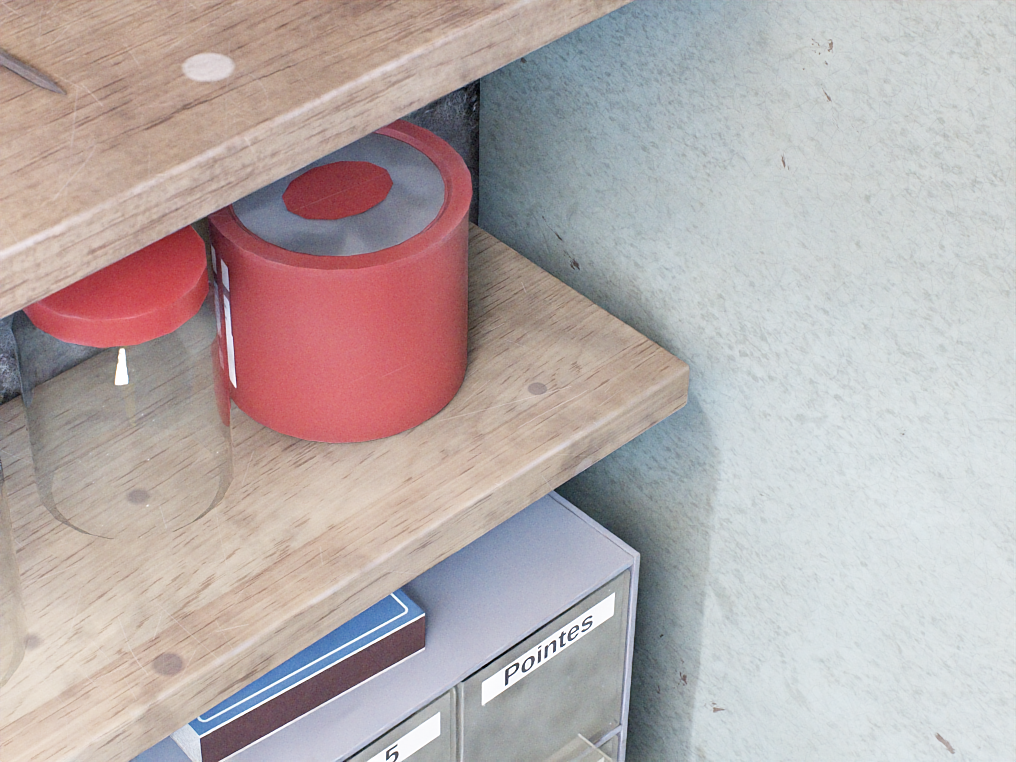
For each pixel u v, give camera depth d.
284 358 0.924
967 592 1.016
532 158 1.107
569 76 1.060
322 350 0.917
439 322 0.933
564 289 1.026
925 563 1.028
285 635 0.882
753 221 1.011
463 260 0.935
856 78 0.929
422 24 0.754
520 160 1.115
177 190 0.698
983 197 0.907
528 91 1.087
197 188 0.703
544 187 1.110
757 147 0.989
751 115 0.983
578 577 1.051
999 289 0.922
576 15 0.788
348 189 0.930
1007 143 0.886
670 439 1.125
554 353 0.994
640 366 0.989
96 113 0.714
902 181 0.935
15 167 0.693
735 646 1.161
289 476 0.935
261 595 0.886
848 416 1.022
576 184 1.091
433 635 1.024
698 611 1.171
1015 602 0.996
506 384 0.978
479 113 1.139
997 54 0.870
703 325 1.068
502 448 0.949
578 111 1.066
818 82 0.945
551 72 1.068
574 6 0.785
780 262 1.010
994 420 0.957
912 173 0.929
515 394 0.974
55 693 0.848
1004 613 1.004
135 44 0.742
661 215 1.055
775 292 1.021
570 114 1.071
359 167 0.941
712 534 1.134
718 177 1.016
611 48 1.030
